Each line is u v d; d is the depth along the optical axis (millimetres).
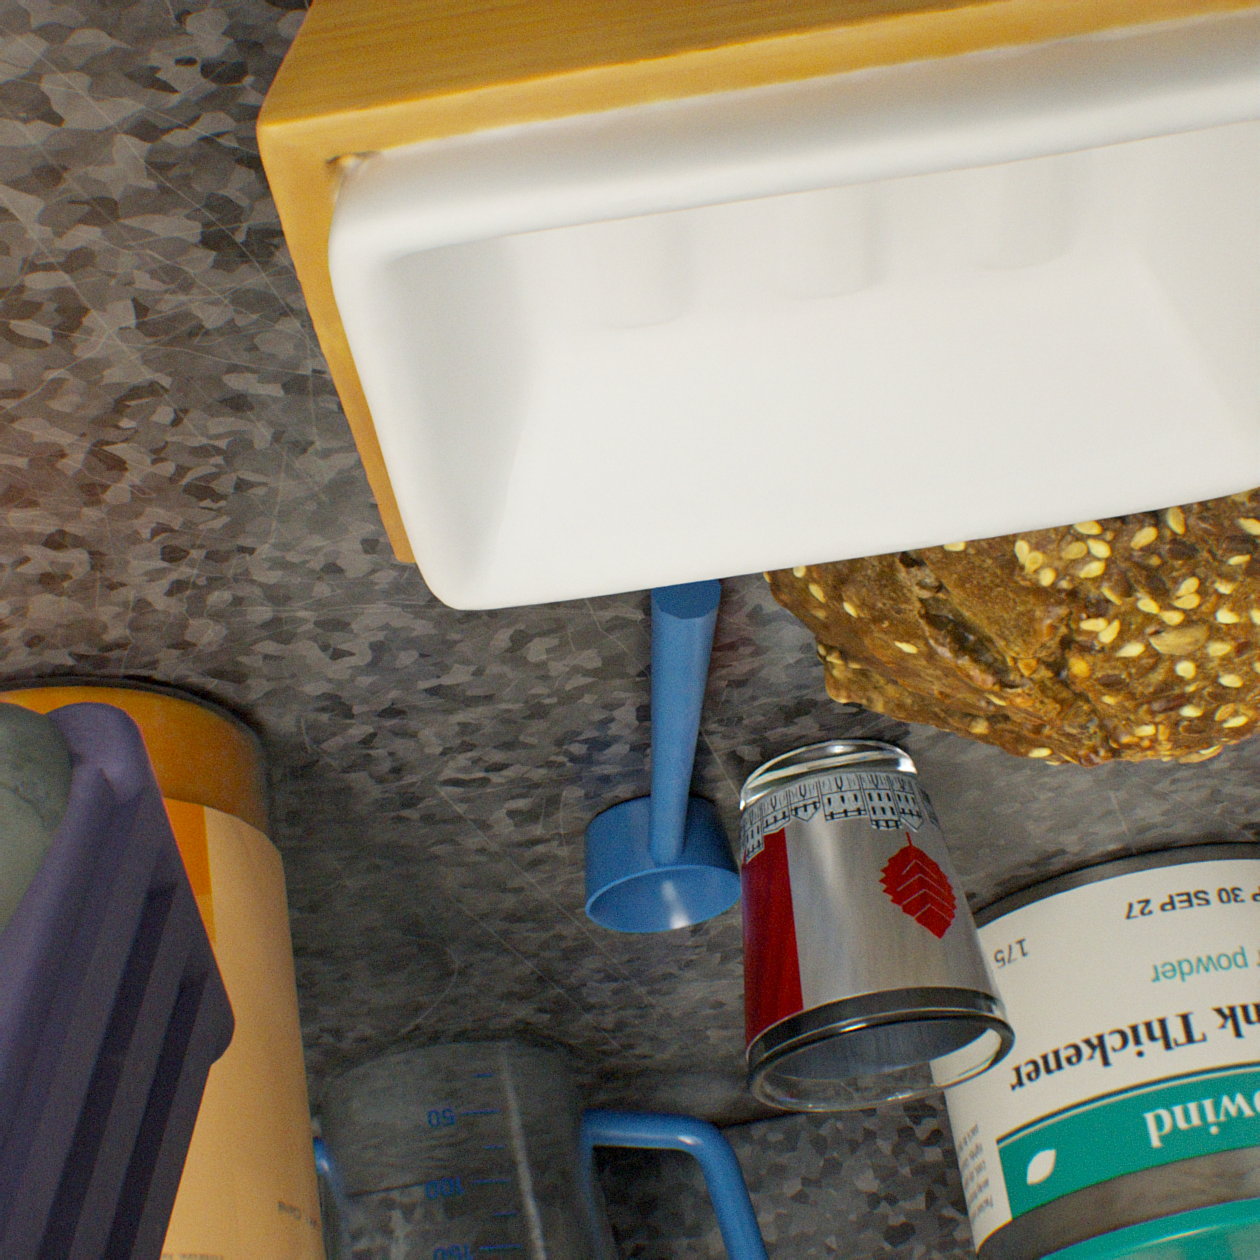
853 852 511
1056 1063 592
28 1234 80
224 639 458
